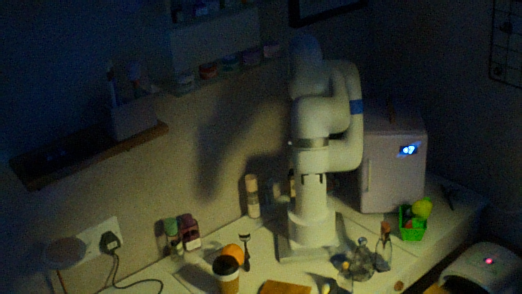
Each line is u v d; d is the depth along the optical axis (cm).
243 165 164.5
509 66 146.6
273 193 167.9
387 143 151.7
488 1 143.7
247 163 165.2
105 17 120.9
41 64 114.8
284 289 138.9
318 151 119.1
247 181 160.6
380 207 162.3
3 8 104.5
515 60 144.3
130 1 123.5
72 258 116.8
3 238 121.9
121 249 146.0
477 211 163.4
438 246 157.5
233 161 161.4
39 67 114.7
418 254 147.7
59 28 114.6
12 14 106.3
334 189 176.8
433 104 173.5
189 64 139.7
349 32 174.2
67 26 115.7
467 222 165.5
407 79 178.0
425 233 155.1
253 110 159.6
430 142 180.4
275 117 166.1
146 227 149.1
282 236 156.7
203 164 154.6
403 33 172.0
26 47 111.1
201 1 123.4
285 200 174.4
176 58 136.6
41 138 120.7
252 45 150.6
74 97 122.8
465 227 165.8
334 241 152.3
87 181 132.5
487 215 172.1
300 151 119.1
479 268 143.9
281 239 155.5
